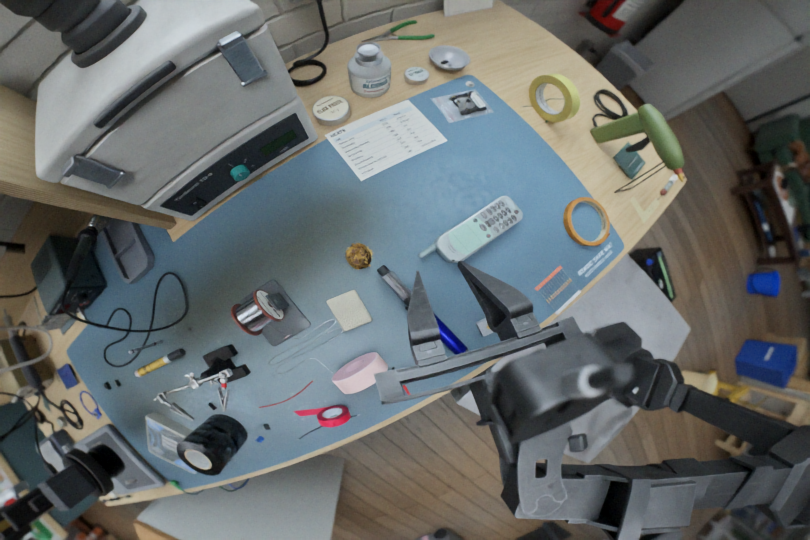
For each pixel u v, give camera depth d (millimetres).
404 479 1093
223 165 292
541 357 85
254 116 249
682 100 933
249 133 270
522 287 366
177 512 456
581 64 399
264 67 191
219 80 176
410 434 1116
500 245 370
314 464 1001
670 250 1174
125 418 347
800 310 1121
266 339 361
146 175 219
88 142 135
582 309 444
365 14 373
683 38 617
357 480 1093
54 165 122
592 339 85
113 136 150
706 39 510
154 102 152
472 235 348
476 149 380
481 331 352
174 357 344
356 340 362
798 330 1102
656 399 271
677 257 1171
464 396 434
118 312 363
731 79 548
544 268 368
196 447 256
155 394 353
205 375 293
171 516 427
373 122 382
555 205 374
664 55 807
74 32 84
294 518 617
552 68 396
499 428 138
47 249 275
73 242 327
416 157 379
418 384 357
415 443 1111
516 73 394
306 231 371
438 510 1071
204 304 364
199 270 368
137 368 356
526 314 180
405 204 374
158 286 366
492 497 1076
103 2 82
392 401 149
